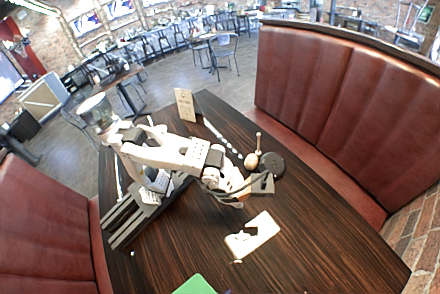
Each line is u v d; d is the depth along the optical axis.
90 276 0.508
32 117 3.845
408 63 0.270
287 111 0.894
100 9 4.391
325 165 0.754
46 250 0.384
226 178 0.245
